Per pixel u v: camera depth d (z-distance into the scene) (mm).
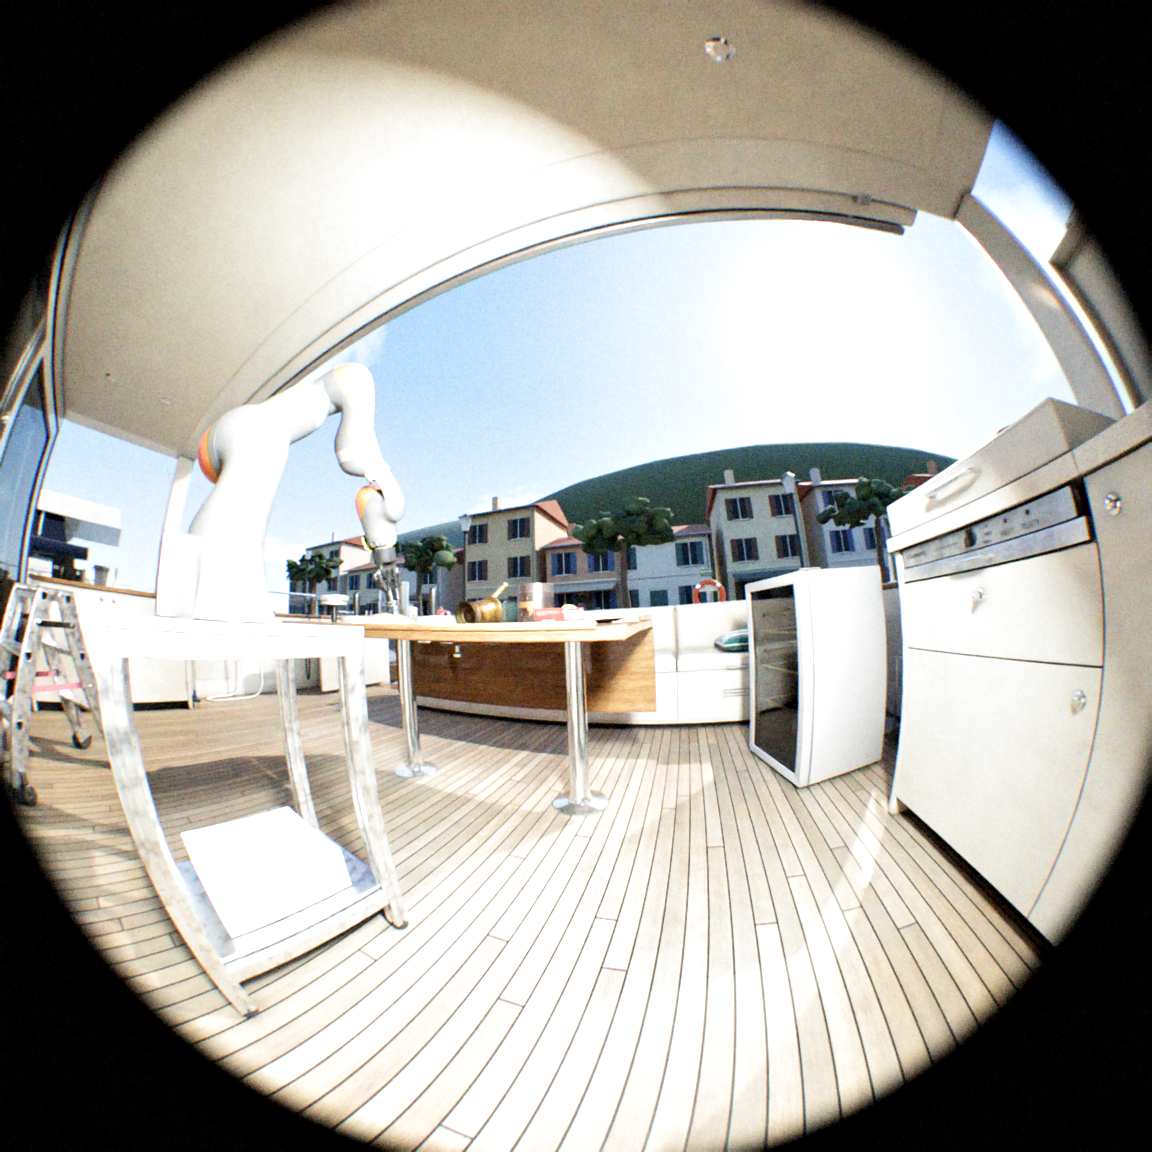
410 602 5894
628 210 852
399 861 711
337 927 325
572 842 892
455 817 1018
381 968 315
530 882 691
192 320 728
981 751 347
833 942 302
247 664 2294
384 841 507
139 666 1094
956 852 330
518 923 529
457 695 1607
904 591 748
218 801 671
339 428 818
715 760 1434
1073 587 167
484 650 1585
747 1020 195
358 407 803
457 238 894
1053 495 203
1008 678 315
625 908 577
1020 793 193
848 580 1107
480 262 1066
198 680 1769
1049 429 179
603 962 407
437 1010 246
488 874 715
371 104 276
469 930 488
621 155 600
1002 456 313
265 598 498
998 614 365
